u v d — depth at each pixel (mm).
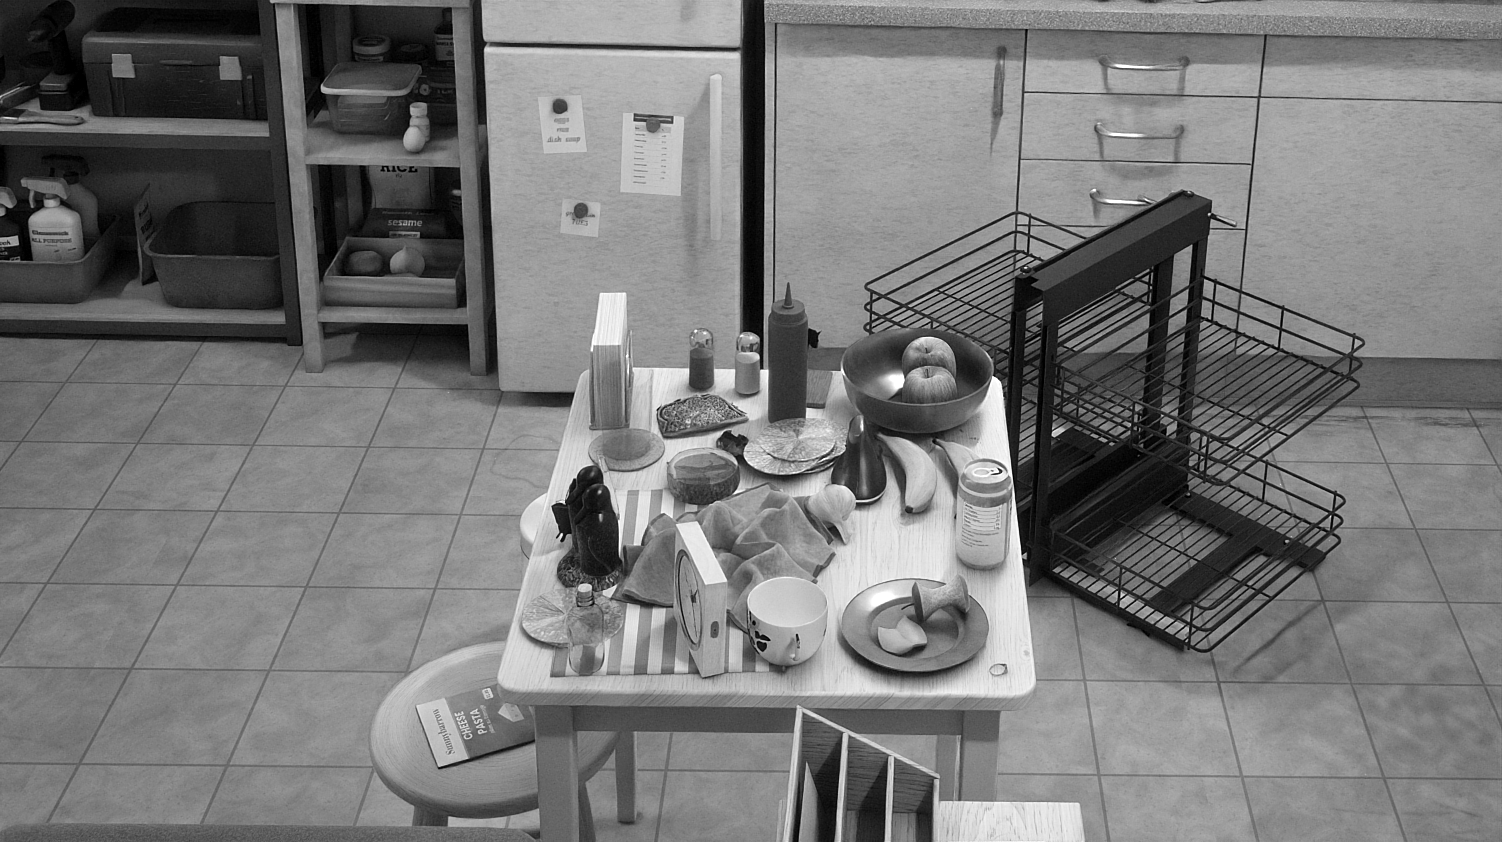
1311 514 3832
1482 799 3107
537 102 3862
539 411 4092
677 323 4033
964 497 2359
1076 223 3991
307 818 2986
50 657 3314
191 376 4177
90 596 3470
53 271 4289
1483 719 3286
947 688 2182
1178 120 3920
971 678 2199
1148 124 3921
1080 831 1900
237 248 4530
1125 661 3396
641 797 3051
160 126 4155
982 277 4028
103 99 4175
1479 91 3914
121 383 4141
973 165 3943
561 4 3794
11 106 4215
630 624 2265
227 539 3641
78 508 3717
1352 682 3364
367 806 3013
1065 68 3877
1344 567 3673
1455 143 3951
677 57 3837
